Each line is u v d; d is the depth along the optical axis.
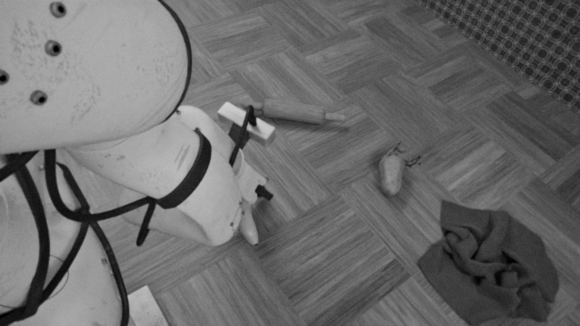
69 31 0.175
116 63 0.201
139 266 0.708
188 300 0.682
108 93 0.204
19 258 0.281
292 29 1.192
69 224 0.395
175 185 0.370
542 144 1.018
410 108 1.041
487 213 0.851
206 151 0.393
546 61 1.109
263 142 0.610
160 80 0.235
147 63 0.221
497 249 0.784
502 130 1.032
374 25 1.256
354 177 0.883
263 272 0.727
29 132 0.180
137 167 0.351
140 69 0.217
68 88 0.183
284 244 0.766
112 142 0.319
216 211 0.411
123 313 0.412
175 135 0.375
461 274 0.769
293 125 0.956
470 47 1.244
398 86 1.090
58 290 0.348
